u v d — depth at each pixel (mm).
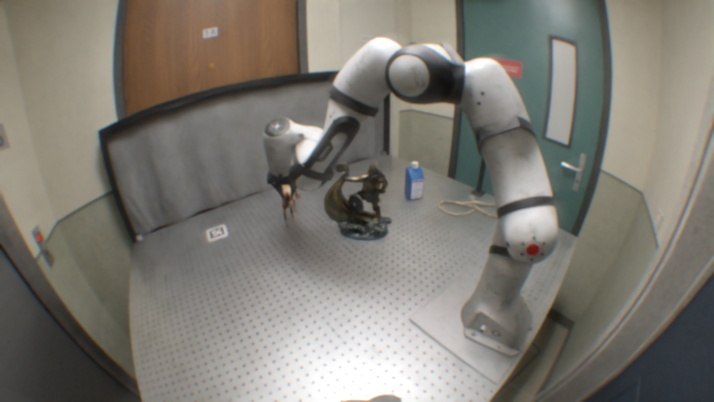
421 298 701
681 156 251
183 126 943
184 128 950
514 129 353
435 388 455
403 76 358
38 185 394
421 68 342
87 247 742
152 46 710
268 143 635
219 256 861
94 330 612
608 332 500
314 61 1274
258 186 1295
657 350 219
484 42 1232
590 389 496
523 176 366
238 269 807
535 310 588
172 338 527
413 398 440
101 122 662
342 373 506
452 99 372
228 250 893
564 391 628
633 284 483
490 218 1042
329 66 1342
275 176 806
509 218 383
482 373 459
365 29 1372
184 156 1001
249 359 521
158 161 905
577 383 570
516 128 352
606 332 521
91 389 338
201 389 414
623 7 363
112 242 866
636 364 294
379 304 690
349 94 494
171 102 828
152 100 833
